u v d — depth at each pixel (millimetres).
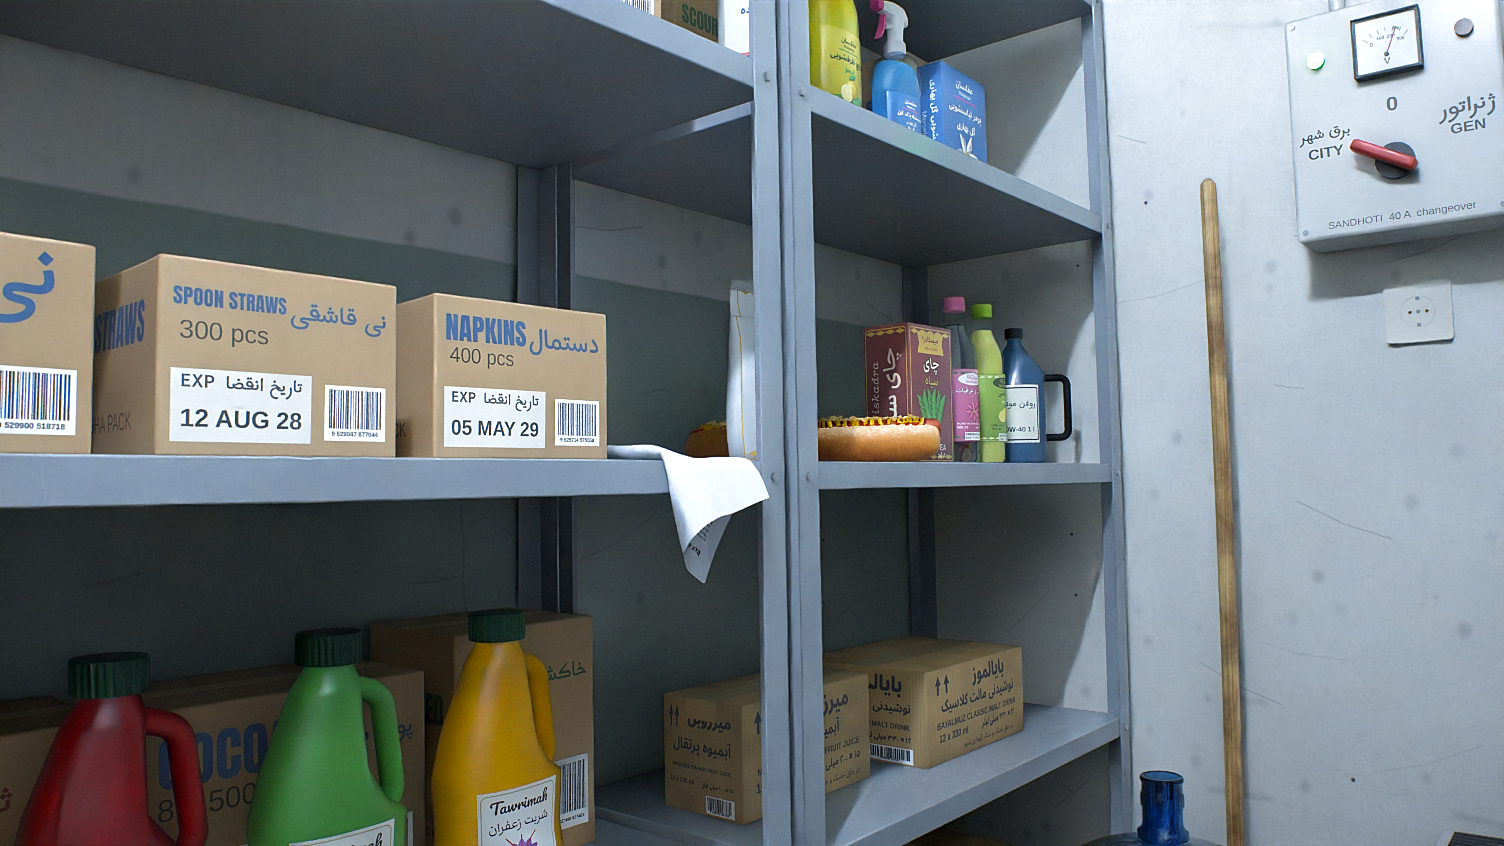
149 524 965
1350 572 1507
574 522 1334
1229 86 1641
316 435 737
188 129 1009
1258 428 1598
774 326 1051
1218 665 1622
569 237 1313
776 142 1069
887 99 1474
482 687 915
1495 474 1396
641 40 938
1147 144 1724
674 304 1505
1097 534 1757
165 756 805
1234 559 1539
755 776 1188
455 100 1071
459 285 1235
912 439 1300
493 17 882
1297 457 1560
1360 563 1499
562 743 1097
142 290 684
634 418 1435
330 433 745
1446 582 1428
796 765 1054
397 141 1182
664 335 1487
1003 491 1872
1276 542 1575
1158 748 1677
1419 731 1442
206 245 1017
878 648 1601
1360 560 1500
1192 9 1682
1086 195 1790
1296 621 1552
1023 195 1496
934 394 1457
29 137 904
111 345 715
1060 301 1815
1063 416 1804
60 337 621
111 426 711
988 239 1738
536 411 882
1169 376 1689
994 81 1911
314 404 736
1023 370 1657
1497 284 1401
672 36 968
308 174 1100
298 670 985
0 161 886
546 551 1284
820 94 1138
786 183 1090
